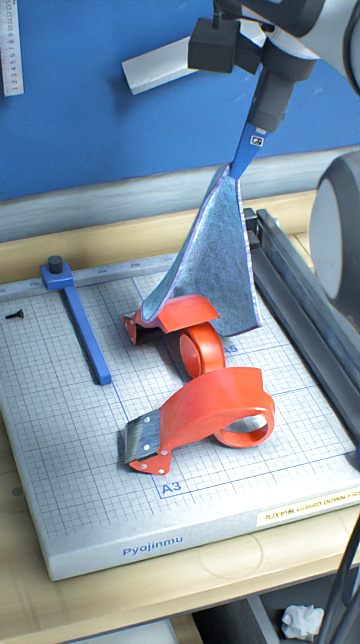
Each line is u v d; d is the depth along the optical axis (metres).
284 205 1.590
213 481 1.158
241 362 1.313
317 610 2.011
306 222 1.627
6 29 1.242
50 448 1.197
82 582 1.117
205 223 1.196
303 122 1.522
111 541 1.093
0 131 1.376
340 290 0.533
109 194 1.523
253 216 1.483
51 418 1.235
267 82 0.977
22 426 1.225
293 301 1.381
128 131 1.441
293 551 1.150
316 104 1.506
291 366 1.307
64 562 1.088
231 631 1.782
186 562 1.139
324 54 0.670
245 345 1.339
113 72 1.368
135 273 1.450
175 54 1.343
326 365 1.281
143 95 1.408
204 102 1.446
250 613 1.595
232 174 1.101
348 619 0.580
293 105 1.495
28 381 1.285
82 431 1.219
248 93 1.458
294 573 1.145
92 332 1.333
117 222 1.532
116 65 1.362
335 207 0.524
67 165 1.448
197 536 1.131
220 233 1.209
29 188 1.454
